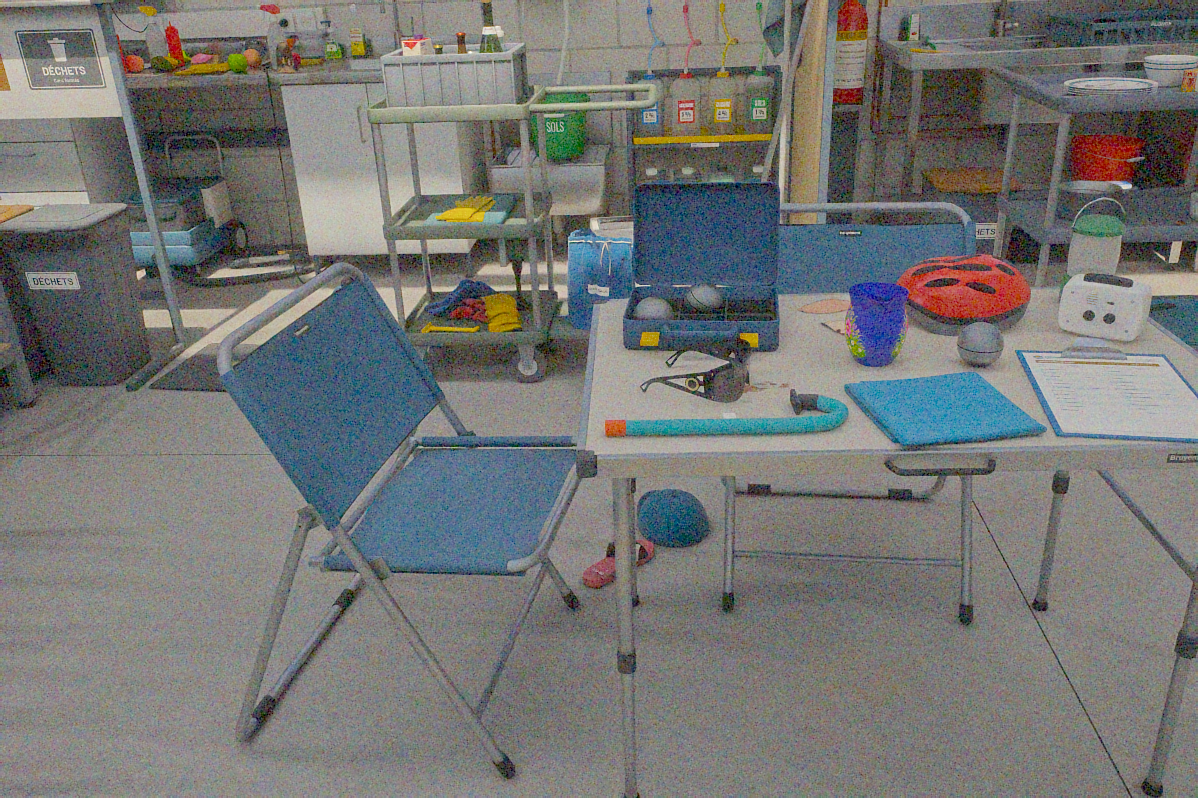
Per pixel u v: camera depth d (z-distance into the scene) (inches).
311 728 75.79
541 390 131.27
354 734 75.01
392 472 77.92
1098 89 107.65
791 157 175.62
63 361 137.09
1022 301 68.44
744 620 85.54
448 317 138.60
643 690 78.08
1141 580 88.66
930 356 65.87
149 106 192.49
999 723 73.50
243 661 83.30
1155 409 57.04
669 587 90.29
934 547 94.50
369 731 75.23
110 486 111.97
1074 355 64.31
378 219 172.55
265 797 69.83
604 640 83.83
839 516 100.12
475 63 118.10
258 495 108.73
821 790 68.39
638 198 74.60
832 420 56.26
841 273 88.13
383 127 165.94
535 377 133.14
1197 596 60.55
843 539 96.32
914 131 158.47
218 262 192.20
